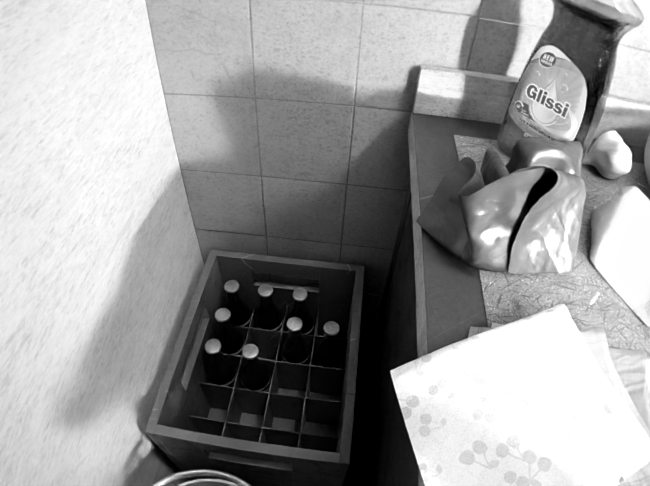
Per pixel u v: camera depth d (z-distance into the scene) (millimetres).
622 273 399
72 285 470
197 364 813
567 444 273
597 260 410
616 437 271
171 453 695
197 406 832
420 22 530
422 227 440
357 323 773
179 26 566
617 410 288
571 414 289
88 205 488
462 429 293
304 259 903
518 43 530
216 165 746
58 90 401
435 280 398
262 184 766
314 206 791
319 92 623
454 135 571
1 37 308
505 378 313
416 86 589
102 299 540
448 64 567
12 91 335
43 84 376
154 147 646
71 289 468
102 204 519
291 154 712
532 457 269
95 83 465
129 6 504
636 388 307
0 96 322
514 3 492
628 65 520
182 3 541
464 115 600
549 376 311
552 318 330
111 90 502
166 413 667
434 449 289
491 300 382
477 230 362
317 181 747
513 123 513
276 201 793
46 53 371
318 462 611
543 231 371
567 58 417
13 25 318
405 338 565
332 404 829
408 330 549
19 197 367
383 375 755
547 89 453
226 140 705
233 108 658
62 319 454
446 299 384
